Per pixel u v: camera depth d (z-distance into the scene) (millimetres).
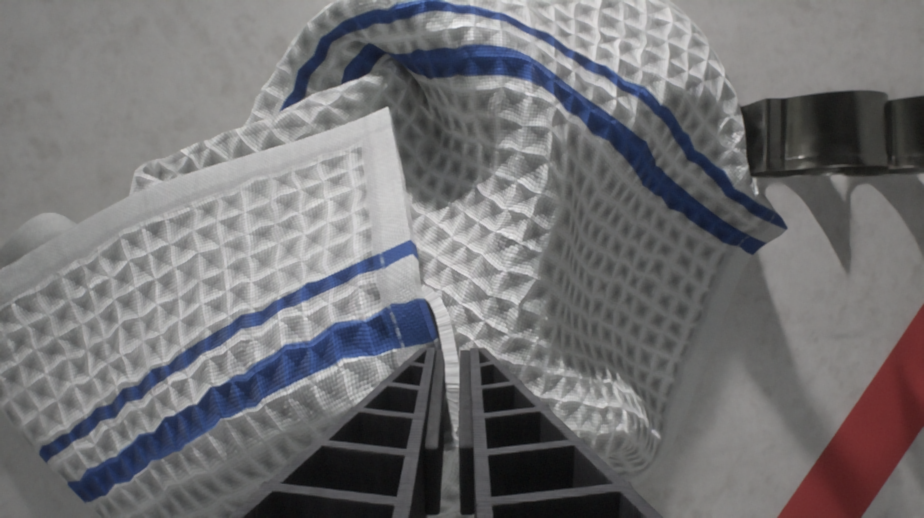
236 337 119
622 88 153
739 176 172
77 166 166
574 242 156
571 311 162
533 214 138
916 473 218
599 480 55
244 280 128
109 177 168
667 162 173
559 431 64
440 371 86
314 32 158
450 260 150
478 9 142
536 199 137
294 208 134
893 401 213
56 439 149
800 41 195
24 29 161
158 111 168
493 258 140
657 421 193
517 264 138
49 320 150
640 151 160
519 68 136
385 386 78
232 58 170
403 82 162
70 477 150
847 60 198
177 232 143
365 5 149
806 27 195
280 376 107
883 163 160
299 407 104
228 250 136
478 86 140
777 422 207
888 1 199
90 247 149
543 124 136
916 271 210
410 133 169
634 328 192
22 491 172
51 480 172
